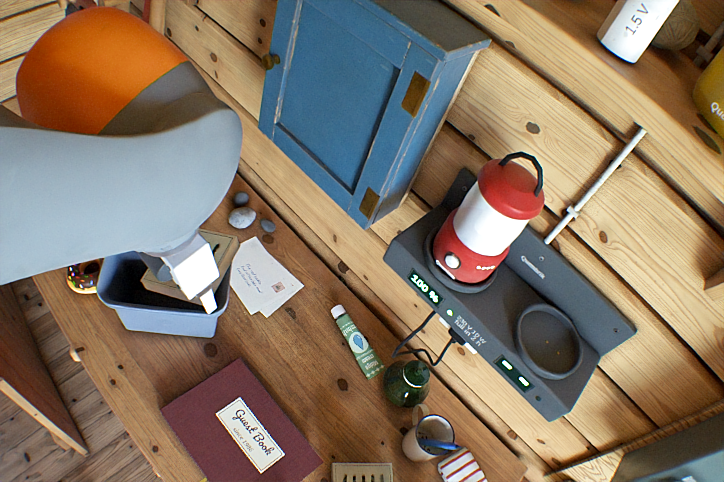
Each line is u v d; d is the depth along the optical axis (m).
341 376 0.843
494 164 0.508
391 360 0.890
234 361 0.776
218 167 0.293
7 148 0.173
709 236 0.433
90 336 0.745
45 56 0.238
